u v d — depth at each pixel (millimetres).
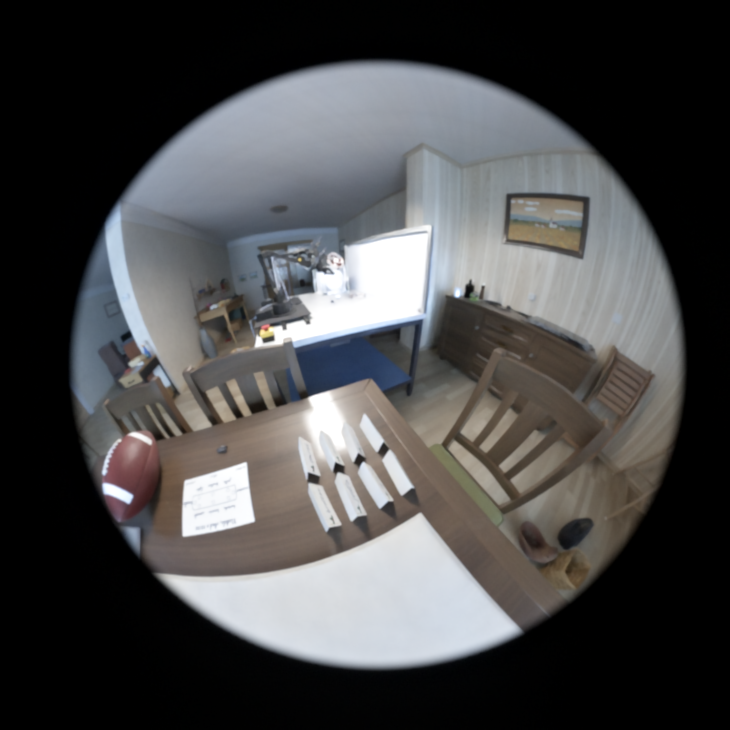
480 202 1164
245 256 3936
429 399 1521
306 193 1892
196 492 201
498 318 1225
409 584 122
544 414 327
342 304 1334
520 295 1262
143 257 637
